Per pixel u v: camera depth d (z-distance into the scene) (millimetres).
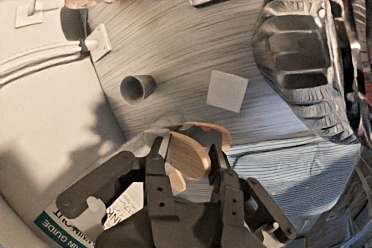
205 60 224
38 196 149
